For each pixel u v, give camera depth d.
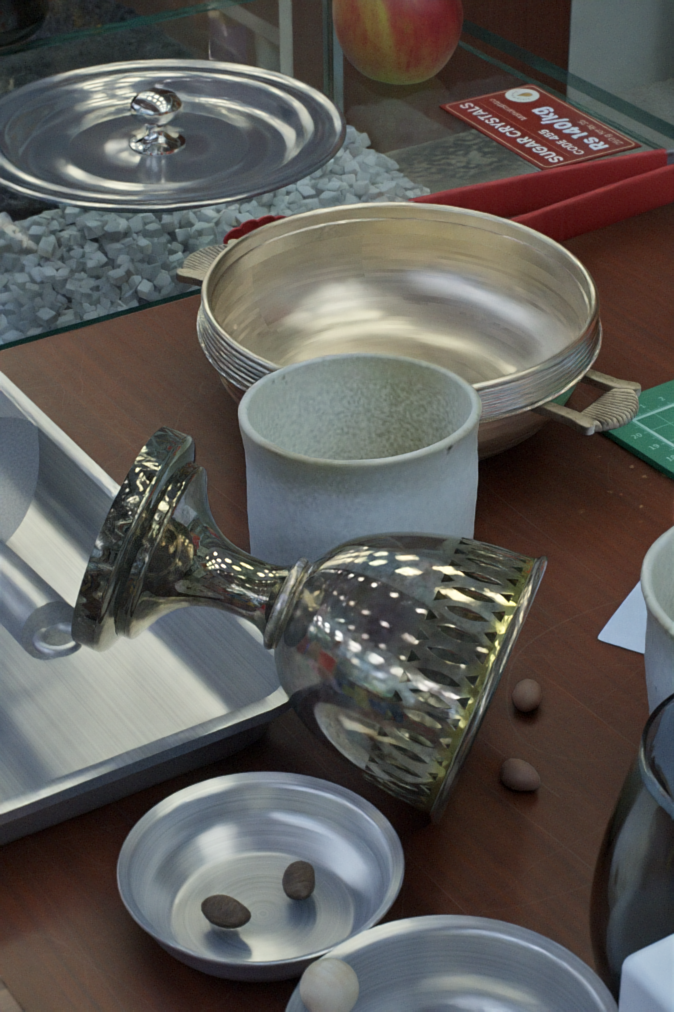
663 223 1.017
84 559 0.783
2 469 0.762
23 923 0.629
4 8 1.196
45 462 0.813
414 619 0.620
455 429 0.742
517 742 0.697
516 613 0.620
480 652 0.615
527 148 1.088
